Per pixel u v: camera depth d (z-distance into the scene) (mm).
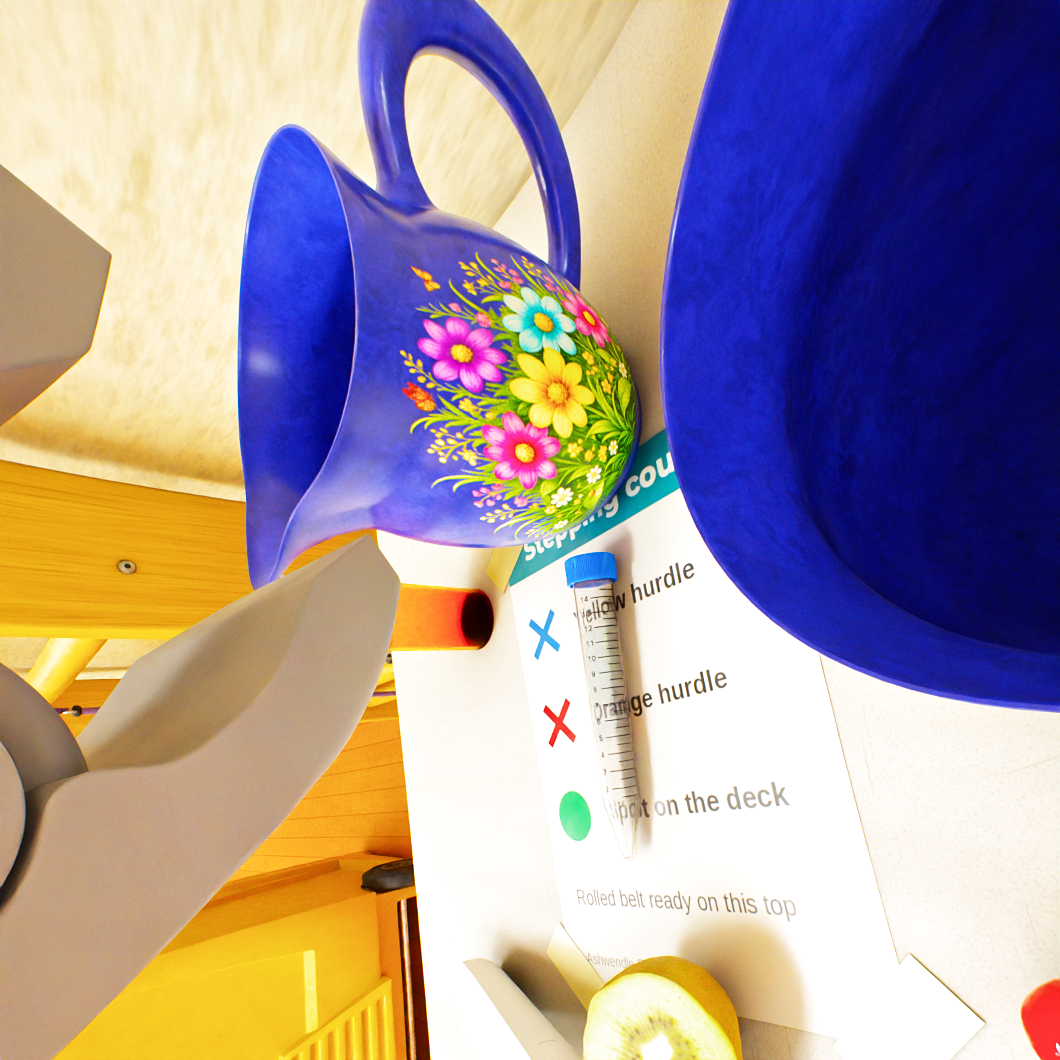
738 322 104
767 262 103
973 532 156
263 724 110
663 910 263
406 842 2107
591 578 261
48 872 86
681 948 257
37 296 107
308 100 299
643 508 264
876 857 201
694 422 100
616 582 276
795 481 110
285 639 121
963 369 152
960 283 140
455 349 192
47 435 510
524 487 220
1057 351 156
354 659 131
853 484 139
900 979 197
